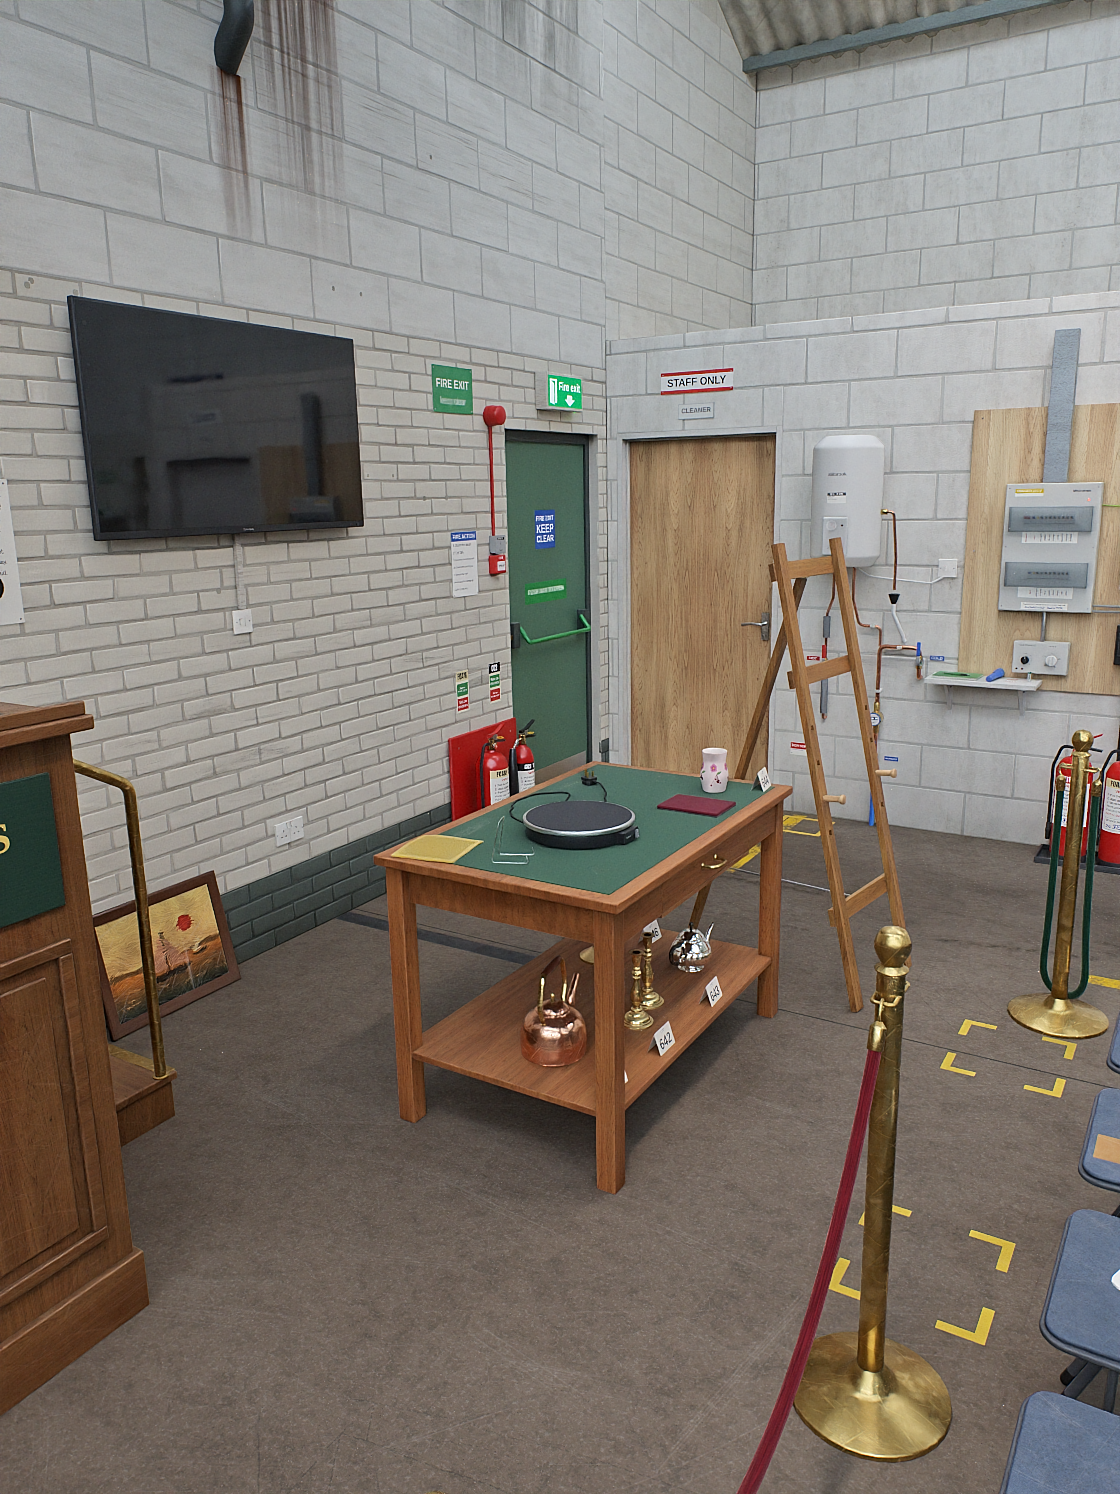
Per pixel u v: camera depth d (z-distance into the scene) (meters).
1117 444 4.859
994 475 5.147
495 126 5.024
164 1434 2.100
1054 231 6.665
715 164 6.995
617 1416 2.121
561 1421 2.112
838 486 5.214
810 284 7.477
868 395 5.390
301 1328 2.361
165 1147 3.029
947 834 5.605
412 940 3.021
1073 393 4.865
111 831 3.659
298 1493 1.970
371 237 4.412
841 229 7.301
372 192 4.391
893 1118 1.997
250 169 3.862
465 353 5.011
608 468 6.209
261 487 3.954
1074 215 6.593
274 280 4.007
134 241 3.501
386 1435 2.088
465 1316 2.386
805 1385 2.160
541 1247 2.599
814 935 4.376
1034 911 4.578
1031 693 5.275
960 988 3.892
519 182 5.227
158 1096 3.124
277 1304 2.432
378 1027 3.688
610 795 3.487
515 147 5.170
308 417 4.114
